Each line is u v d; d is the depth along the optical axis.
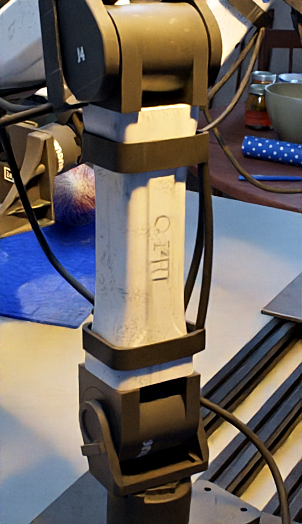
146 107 0.710
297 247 1.578
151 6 0.703
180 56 0.700
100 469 0.776
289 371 1.207
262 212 1.718
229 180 2.164
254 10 1.159
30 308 1.321
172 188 0.728
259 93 2.500
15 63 0.835
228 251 1.549
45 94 1.120
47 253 0.931
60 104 0.716
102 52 0.672
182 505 0.787
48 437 1.049
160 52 0.691
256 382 1.165
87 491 0.901
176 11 0.706
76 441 1.045
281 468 1.017
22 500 0.945
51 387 1.145
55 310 1.319
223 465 0.963
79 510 0.874
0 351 1.217
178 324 0.764
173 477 0.787
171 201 0.730
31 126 1.146
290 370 1.210
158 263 0.738
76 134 1.210
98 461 0.776
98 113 0.713
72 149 1.202
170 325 0.758
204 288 0.770
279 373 1.202
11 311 1.310
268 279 1.458
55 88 0.719
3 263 1.452
